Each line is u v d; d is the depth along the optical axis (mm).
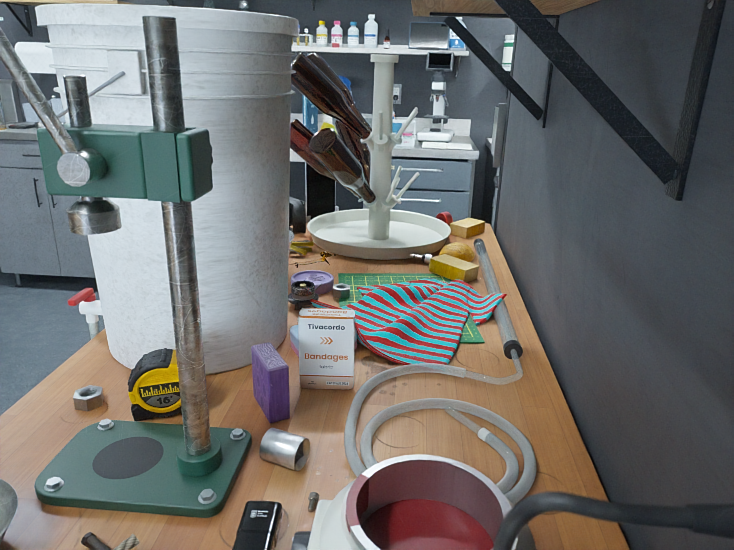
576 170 794
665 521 215
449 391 753
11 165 3086
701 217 445
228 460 595
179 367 542
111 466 581
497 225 1498
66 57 644
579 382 729
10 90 3414
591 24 762
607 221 657
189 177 464
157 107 458
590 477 603
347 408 710
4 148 3057
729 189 408
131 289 725
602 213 676
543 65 1045
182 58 622
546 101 987
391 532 420
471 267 1124
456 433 668
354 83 3285
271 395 664
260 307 786
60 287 3396
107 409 695
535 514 229
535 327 994
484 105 3268
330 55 3245
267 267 778
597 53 729
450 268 1128
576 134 804
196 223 692
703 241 440
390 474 437
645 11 580
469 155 2762
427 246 1257
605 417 630
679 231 480
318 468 604
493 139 1554
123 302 739
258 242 750
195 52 623
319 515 424
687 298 460
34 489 566
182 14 599
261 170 722
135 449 607
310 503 548
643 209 557
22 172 3094
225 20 620
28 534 513
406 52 2973
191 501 539
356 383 765
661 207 517
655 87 545
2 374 2470
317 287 1015
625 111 468
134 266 710
